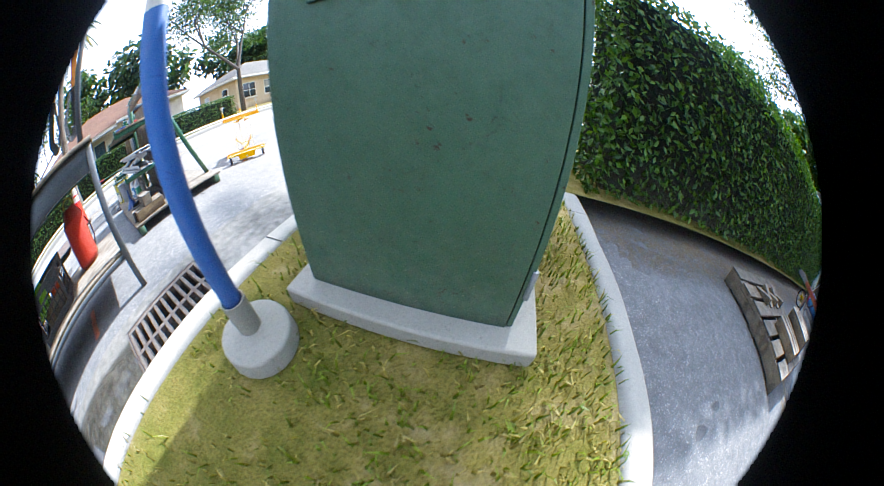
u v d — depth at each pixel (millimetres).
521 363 456
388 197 387
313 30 251
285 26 249
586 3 152
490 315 480
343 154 364
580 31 177
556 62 212
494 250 388
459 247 404
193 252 284
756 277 560
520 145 286
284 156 396
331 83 299
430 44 241
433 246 418
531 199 322
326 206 436
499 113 271
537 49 210
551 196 310
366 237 451
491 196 338
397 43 248
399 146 333
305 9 230
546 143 273
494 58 233
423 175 349
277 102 334
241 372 390
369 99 302
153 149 175
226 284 352
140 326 508
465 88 264
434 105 287
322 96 314
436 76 264
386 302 543
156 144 175
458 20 214
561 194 306
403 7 216
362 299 546
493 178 322
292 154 389
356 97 304
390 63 266
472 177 330
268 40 266
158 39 96
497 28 209
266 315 473
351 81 292
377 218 418
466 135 299
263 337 427
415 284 486
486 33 216
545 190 308
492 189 332
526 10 184
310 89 310
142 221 994
